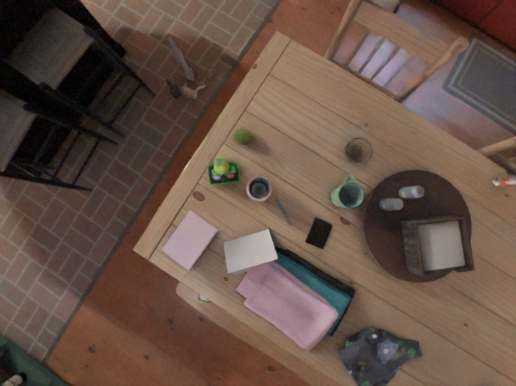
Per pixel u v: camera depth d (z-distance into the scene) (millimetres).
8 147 1044
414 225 785
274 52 945
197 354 1582
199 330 1594
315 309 842
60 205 1654
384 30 892
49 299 1605
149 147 1686
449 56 835
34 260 1625
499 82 1725
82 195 1660
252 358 1582
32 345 1581
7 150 1044
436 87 1727
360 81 937
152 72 1728
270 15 1761
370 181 907
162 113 1705
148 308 1604
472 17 1722
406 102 1717
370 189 905
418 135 921
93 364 1574
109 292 1611
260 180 882
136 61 1735
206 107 1706
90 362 1575
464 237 790
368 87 935
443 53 849
